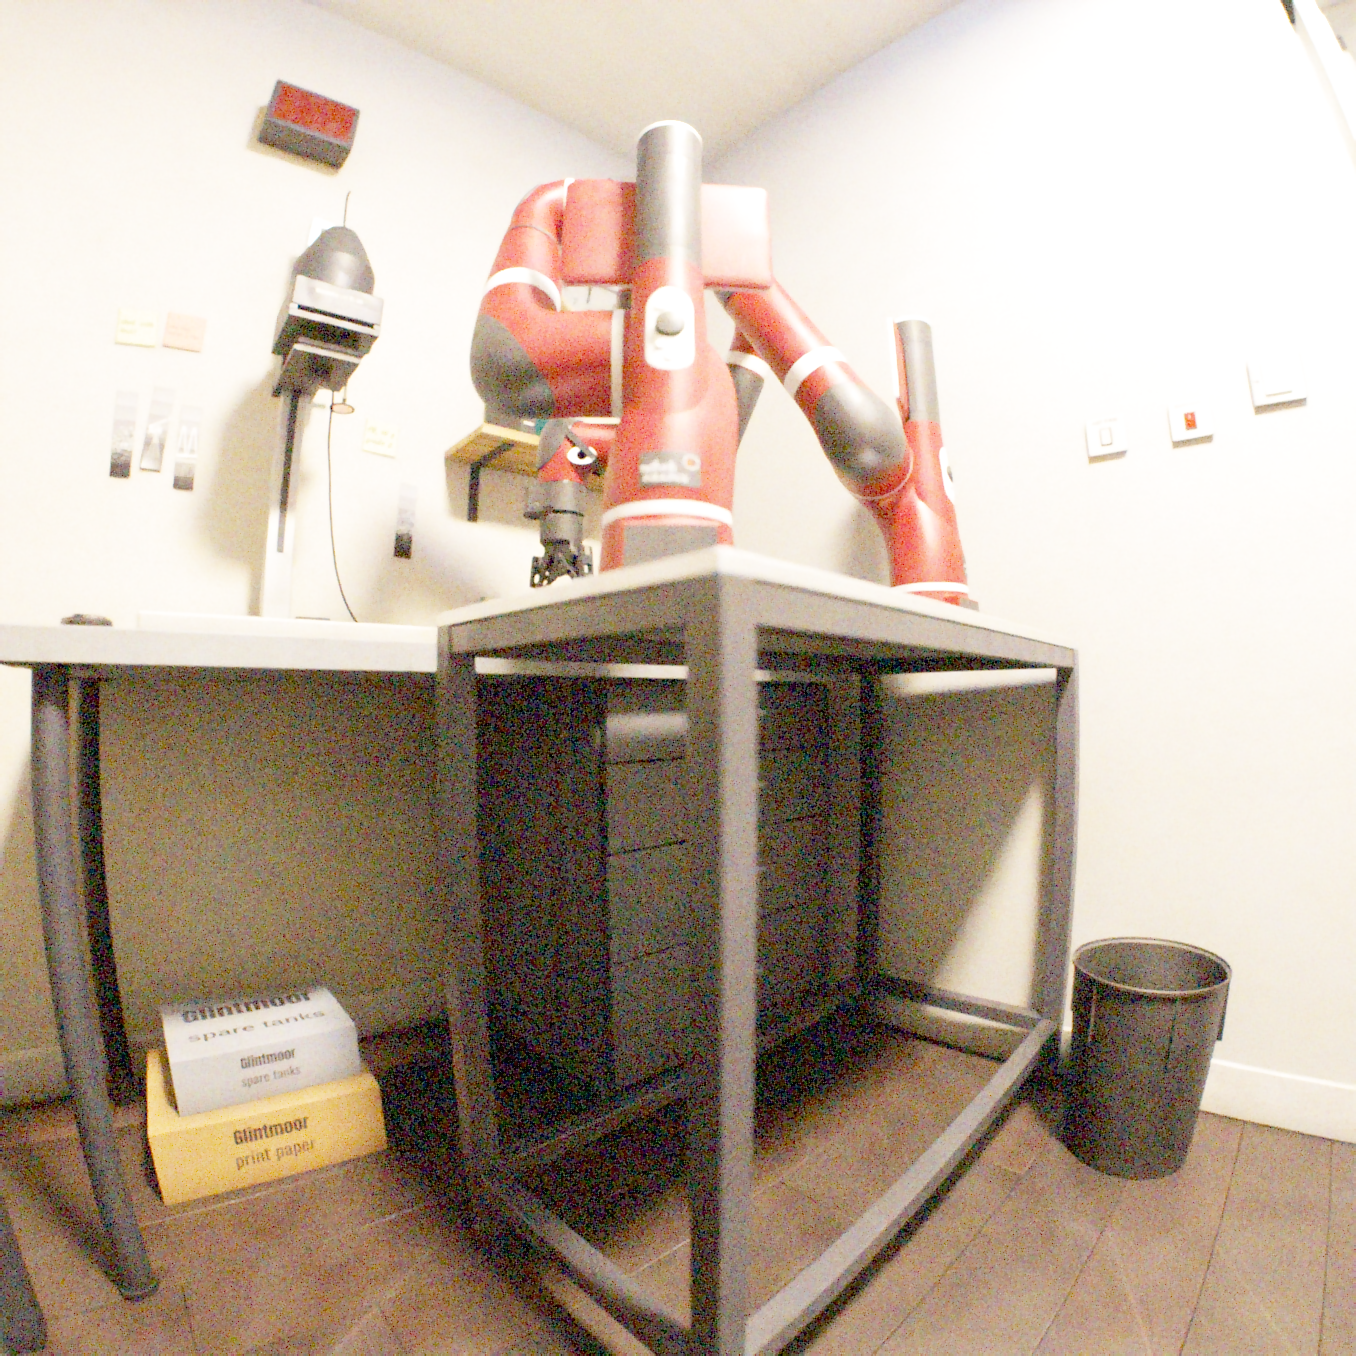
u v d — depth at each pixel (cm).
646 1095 90.5
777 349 101.5
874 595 57.9
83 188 89.8
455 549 147.5
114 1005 90.0
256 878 115.9
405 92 133.7
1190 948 90.6
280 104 106.6
